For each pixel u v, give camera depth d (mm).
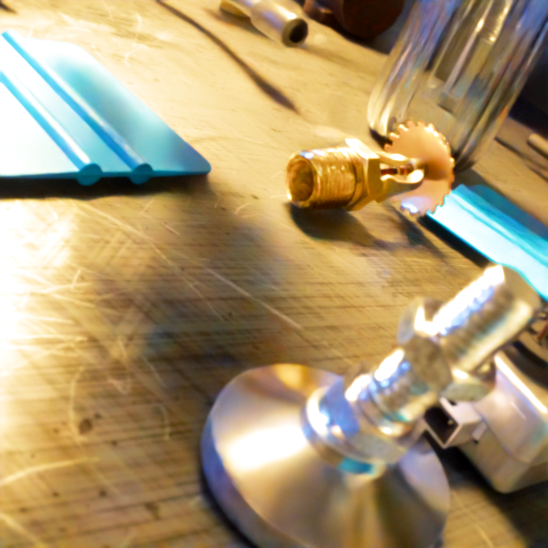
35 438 126
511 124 532
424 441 154
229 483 126
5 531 108
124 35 341
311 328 191
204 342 169
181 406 148
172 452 136
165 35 367
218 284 191
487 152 427
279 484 126
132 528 118
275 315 190
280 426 135
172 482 130
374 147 344
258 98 337
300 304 199
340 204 248
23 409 130
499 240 288
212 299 185
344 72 451
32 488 117
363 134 354
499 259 272
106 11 365
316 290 209
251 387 146
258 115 316
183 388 153
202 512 127
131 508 122
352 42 548
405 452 127
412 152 278
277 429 135
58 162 199
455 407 163
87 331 156
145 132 240
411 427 132
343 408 128
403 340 119
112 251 185
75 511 117
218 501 128
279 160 281
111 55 310
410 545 127
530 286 116
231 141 279
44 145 205
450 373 114
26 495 115
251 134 293
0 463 118
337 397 130
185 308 177
